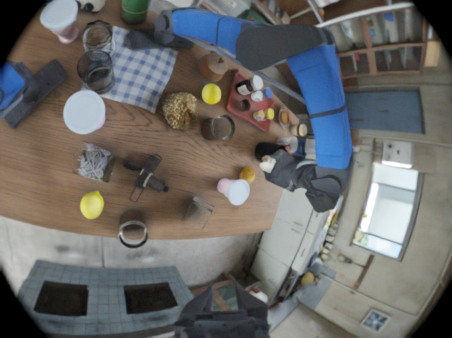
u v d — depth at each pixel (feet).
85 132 0.657
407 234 2.923
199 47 1.284
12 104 0.243
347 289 3.977
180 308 2.470
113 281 2.409
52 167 0.698
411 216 2.977
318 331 3.367
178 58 1.190
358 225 4.441
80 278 1.919
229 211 1.936
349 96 6.031
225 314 0.299
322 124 0.598
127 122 1.056
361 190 4.839
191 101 1.280
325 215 4.378
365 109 5.323
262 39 0.457
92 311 1.395
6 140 0.372
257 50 0.509
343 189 0.682
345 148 0.577
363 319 2.782
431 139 2.542
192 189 1.553
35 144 0.573
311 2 1.966
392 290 2.533
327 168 0.694
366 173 4.785
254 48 0.510
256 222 2.357
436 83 2.017
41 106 0.554
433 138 2.466
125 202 1.141
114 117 0.979
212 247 4.854
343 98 0.500
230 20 0.534
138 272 3.108
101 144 0.951
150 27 0.933
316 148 0.703
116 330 1.311
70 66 0.629
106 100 0.905
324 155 0.673
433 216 2.180
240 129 1.821
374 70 3.095
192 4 2.806
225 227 1.943
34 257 1.401
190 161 1.489
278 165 1.259
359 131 5.243
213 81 1.366
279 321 4.110
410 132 3.504
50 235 1.781
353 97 5.848
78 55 0.642
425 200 2.576
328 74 0.428
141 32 0.879
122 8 0.628
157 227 1.362
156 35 0.907
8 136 0.382
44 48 0.414
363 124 5.382
